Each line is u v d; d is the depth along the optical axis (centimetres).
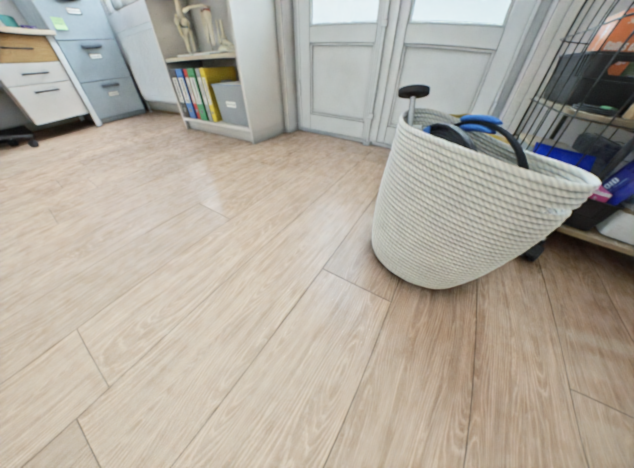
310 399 32.1
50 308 41.3
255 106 114.2
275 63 113.8
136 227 64.0
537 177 22.9
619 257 56.1
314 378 34.5
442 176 32.8
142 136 142.3
